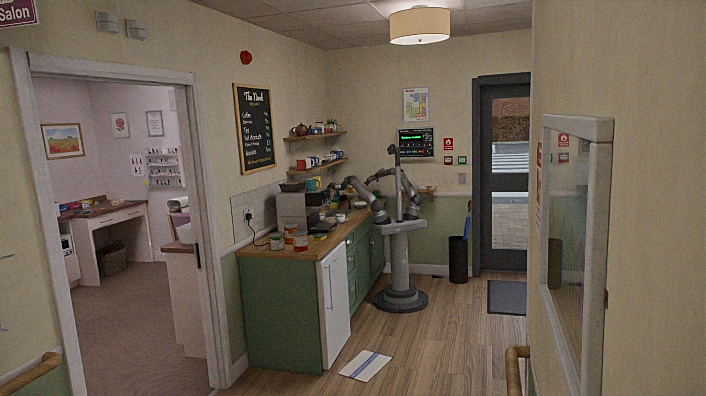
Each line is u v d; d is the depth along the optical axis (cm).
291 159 414.2
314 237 340.2
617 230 55.1
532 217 163.3
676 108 38.0
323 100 493.7
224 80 309.7
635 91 48.6
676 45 38.2
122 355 367.7
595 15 67.4
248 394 305.0
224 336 307.7
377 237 485.1
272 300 321.7
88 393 317.8
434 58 466.2
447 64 463.6
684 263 36.4
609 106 59.0
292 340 323.2
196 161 284.2
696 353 34.4
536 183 148.5
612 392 57.7
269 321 325.8
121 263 587.9
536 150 150.1
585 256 62.8
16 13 151.5
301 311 316.5
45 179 184.2
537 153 145.7
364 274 434.9
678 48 37.8
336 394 299.5
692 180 35.0
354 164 512.9
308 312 315.0
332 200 462.4
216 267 298.6
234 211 320.5
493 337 363.2
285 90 401.9
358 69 491.1
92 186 605.7
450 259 479.5
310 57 457.8
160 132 579.7
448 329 380.3
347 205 471.0
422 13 301.9
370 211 439.3
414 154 482.1
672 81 38.9
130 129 592.8
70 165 574.5
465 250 473.6
